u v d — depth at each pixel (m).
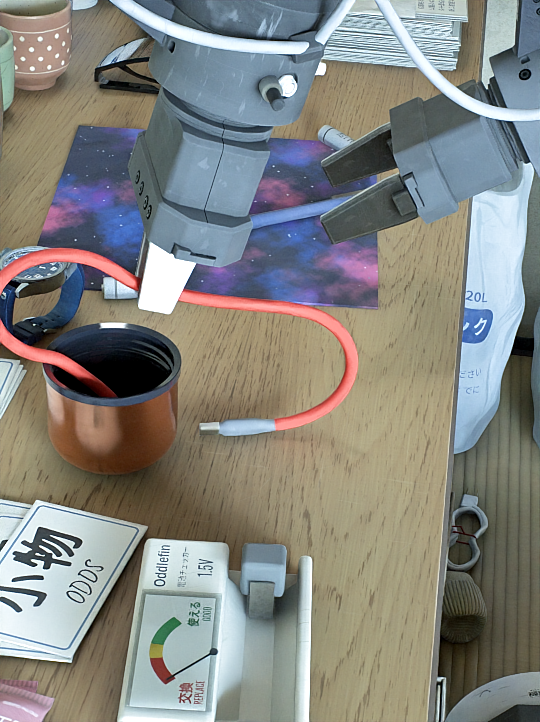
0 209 1.242
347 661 0.846
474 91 1.054
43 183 1.282
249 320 1.124
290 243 1.215
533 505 2.184
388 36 1.496
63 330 1.102
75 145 1.337
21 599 0.867
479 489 2.208
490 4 2.212
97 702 0.814
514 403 2.386
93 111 1.398
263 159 0.855
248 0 0.803
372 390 1.059
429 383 1.068
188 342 1.097
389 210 1.043
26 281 1.050
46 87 1.432
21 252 1.083
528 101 1.022
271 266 1.184
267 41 0.800
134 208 1.250
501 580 2.052
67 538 0.912
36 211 1.242
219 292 1.150
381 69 1.503
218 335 1.106
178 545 0.873
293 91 0.837
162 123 0.886
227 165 0.850
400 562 0.915
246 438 1.008
